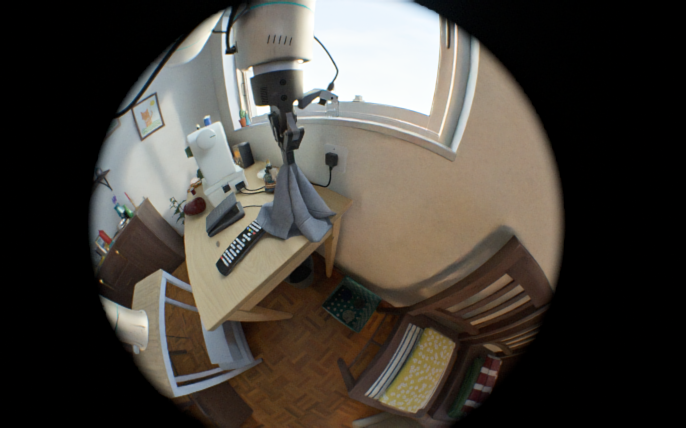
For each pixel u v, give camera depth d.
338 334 0.644
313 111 0.392
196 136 0.189
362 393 0.172
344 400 0.290
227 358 0.304
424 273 0.372
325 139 0.339
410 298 0.519
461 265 0.240
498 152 0.068
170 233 0.773
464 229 0.200
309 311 0.752
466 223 0.191
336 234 0.492
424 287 0.406
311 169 0.468
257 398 0.234
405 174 0.254
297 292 0.843
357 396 0.164
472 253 0.200
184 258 0.866
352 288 0.812
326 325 0.688
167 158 0.544
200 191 0.472
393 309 0.510
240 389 0.252
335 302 0.796
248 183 0.471
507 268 0.077
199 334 0.456
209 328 0.130
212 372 0.203
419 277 0.401
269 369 0.431
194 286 0.180
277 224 0.292
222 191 0.355
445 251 0.270
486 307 0.176
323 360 0.516
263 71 0.066
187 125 0.556
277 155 0.560
